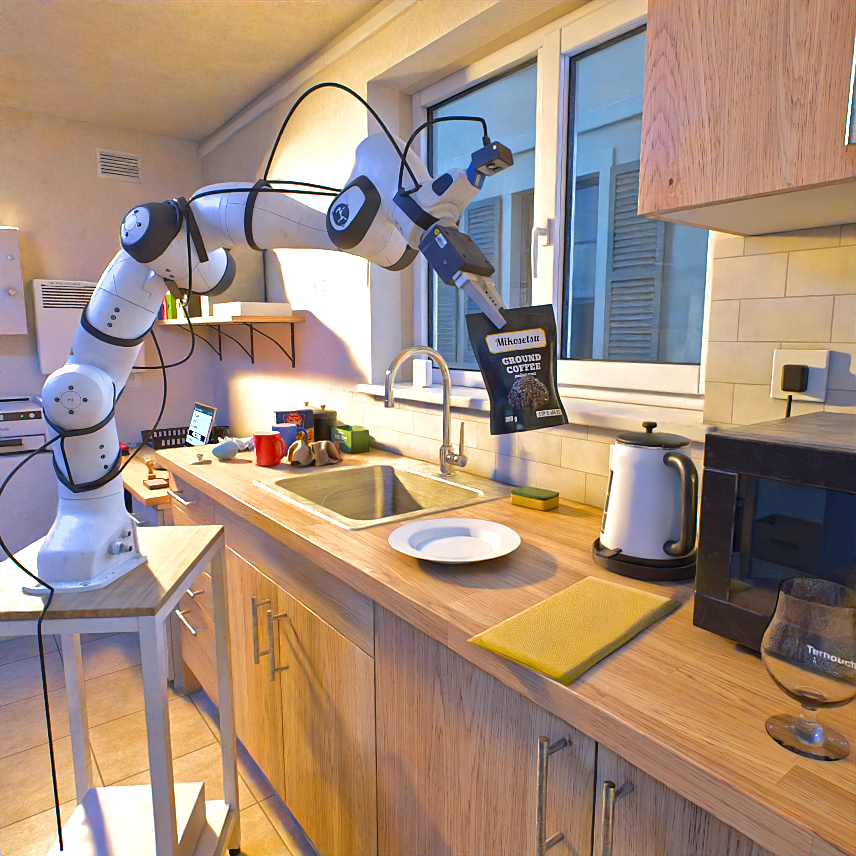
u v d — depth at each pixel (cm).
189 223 105.8
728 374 112.7
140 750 194.1
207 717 210.8
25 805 171.5
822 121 69.7
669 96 83.7
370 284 206.9
